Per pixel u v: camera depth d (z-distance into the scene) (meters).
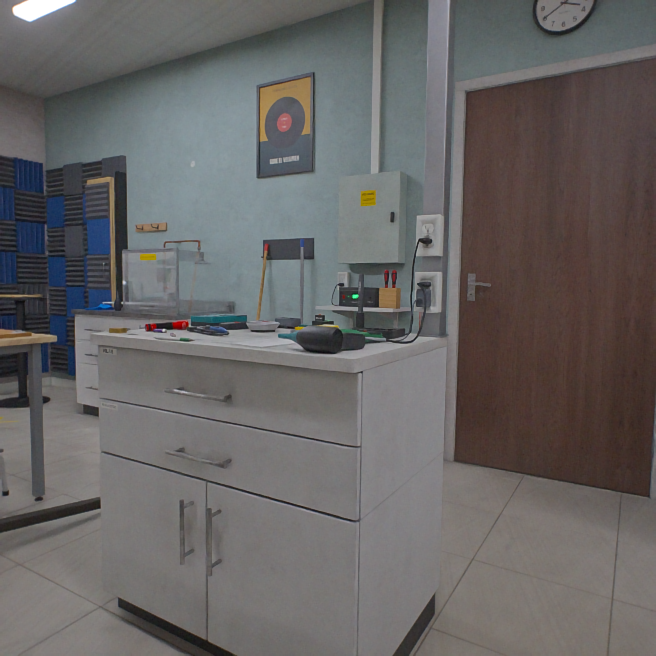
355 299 3.029
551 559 1.931
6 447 3.147
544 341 2.708
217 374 1.273
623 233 2.496
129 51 3.820
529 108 2.679
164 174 4.073
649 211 2.437
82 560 1.883
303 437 1.159
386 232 3.014
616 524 2.225
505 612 1.614
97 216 4.295
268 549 1.222
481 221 2.838
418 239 1.412
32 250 4.786
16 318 4.228
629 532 2.154
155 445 1.405
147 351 1.399
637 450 2.519
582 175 2.572
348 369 1.053
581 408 2.636
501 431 2.849
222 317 1.762
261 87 3.527
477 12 2.783
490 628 1.537
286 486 1.183
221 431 1.277
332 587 1.135
